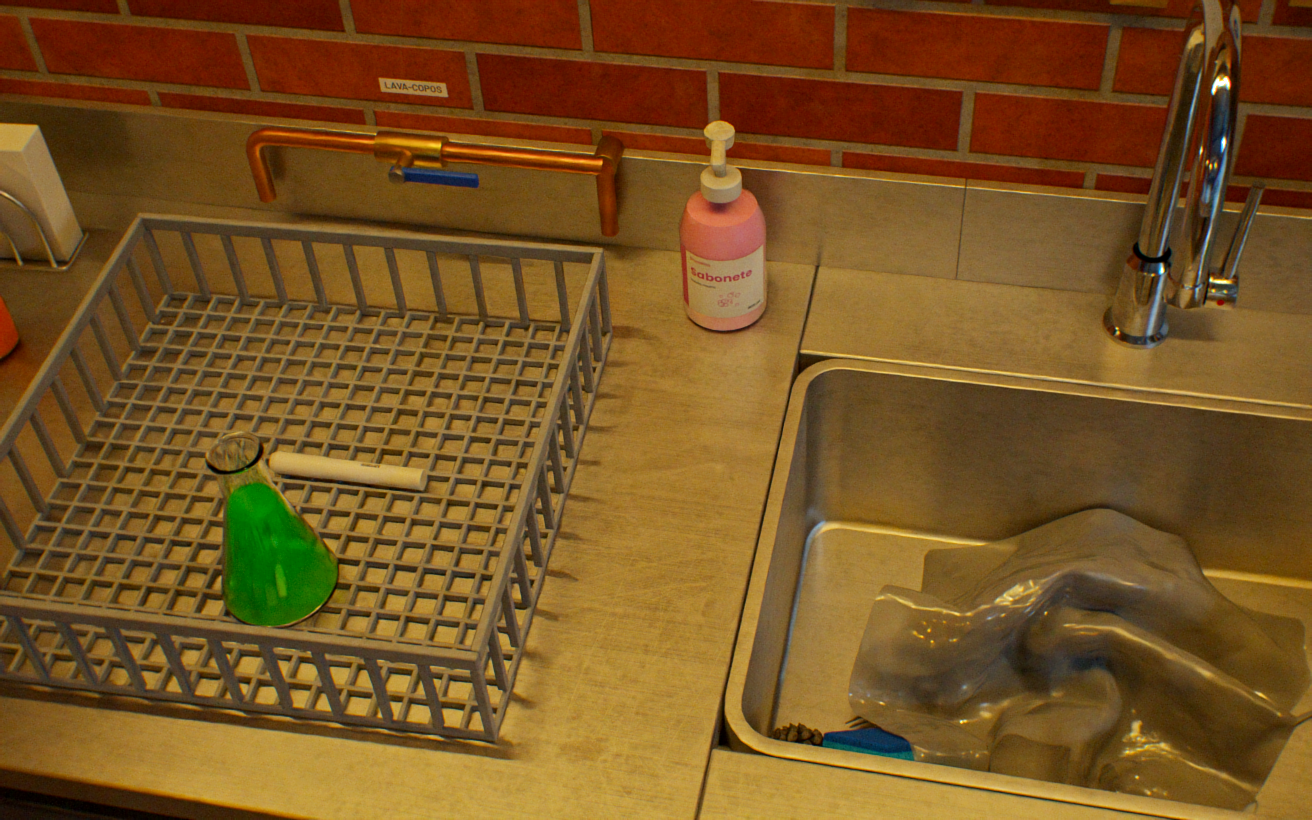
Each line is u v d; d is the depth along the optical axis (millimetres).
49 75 1428
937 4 1192
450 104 1357
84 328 1247
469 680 1095
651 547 1172
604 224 1368
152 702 1098
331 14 1315
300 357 1322
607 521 1192
